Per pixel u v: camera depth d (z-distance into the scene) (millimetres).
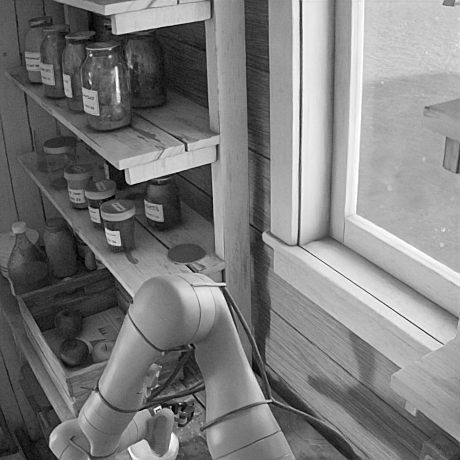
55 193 1677
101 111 1241
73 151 1934
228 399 771
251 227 1419
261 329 1516
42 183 1736
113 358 838
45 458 2366
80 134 1284
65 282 1658
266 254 1395
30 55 1577
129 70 1344
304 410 1446
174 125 1281
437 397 595
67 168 1564
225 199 1294
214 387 798
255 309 1513
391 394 1143
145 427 1060
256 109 1269
